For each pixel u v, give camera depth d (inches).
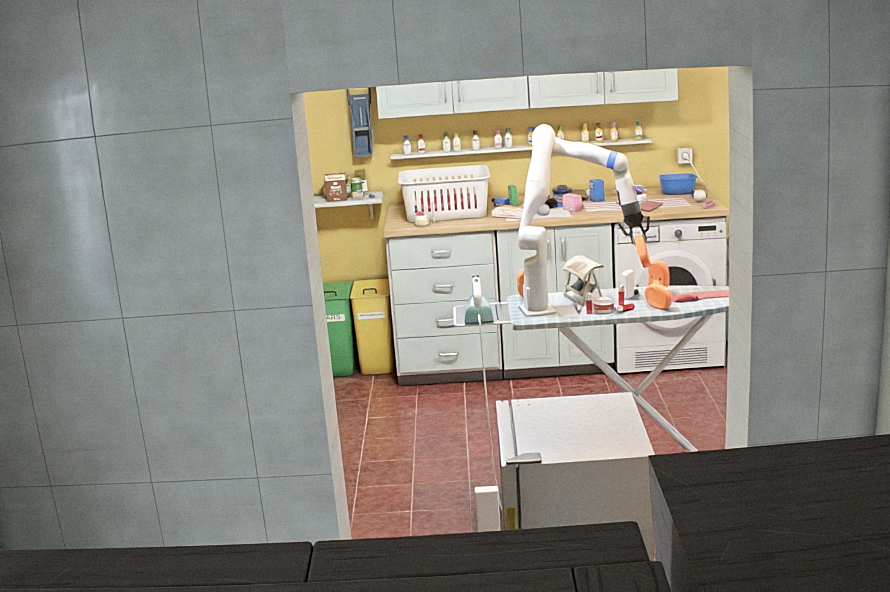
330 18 84.92
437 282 229.73
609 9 84.42
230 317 92.87
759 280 91.29
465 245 227.15
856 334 92.73
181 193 89.50
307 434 96.22
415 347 234.34
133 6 84.66
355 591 8.33
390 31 85.21
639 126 240.04
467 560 8.78
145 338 93.57
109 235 90.69
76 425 96.30
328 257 252.80
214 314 92.80
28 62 86.08
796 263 90.77
